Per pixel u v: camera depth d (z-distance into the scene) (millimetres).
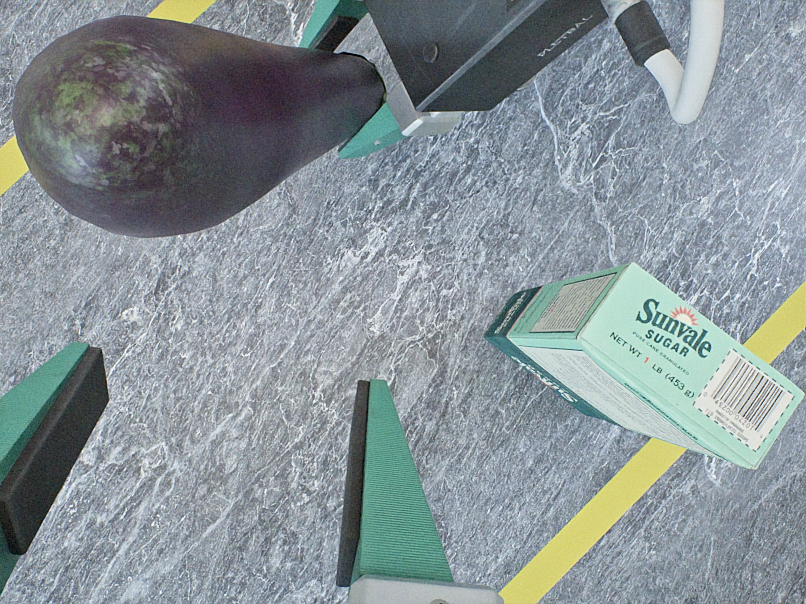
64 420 91
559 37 204
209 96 113
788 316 434
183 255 406
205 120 110
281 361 408
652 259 429
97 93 91
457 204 420
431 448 413
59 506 395
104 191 100
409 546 77
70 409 93
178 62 106
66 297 400
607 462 421
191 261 406
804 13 444
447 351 416
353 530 82
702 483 425
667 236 430
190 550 399
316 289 412
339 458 408
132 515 398
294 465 406
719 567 424
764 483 428
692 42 154
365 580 69
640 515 421
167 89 99
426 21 202
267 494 404
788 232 436
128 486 398
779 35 442
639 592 419
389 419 97
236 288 408
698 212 432
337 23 251
